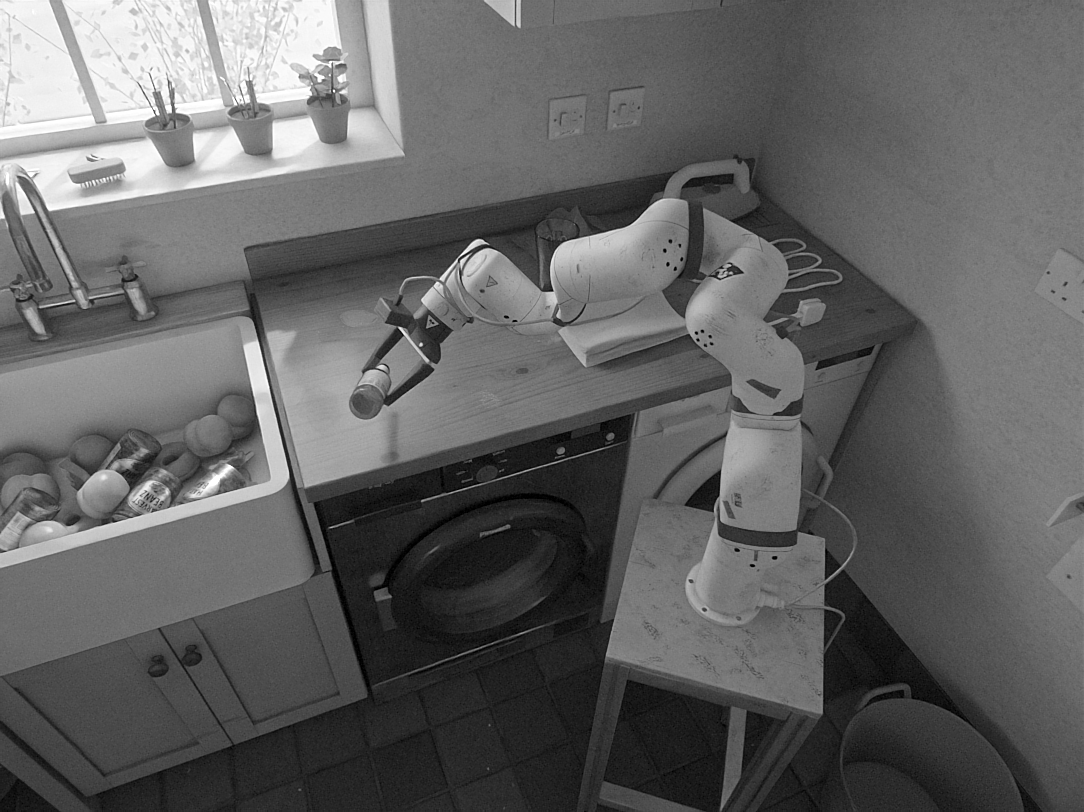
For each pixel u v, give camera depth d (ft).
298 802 5.477
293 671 5.133
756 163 6.168
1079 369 4.075
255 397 4.309
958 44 4.244
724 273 2.827
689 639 3.856
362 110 5.368
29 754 4.552
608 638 6.490
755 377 2.821
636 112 5.383
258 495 3.794
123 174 4.543
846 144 5.219
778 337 2.729
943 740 5.321
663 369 4.519
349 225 5.149
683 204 3.004
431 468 4.053
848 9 4.900
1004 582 4.906
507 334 4.726
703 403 4.905
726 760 5.322
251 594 4.286
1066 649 4.594
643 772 5.689
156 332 4.719
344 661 5.247
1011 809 4.825
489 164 5.249
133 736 4.921
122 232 4.595
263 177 4.626
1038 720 4.925
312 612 4.723
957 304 4.705
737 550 3.196
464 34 4.592
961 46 4.230
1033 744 5.011
